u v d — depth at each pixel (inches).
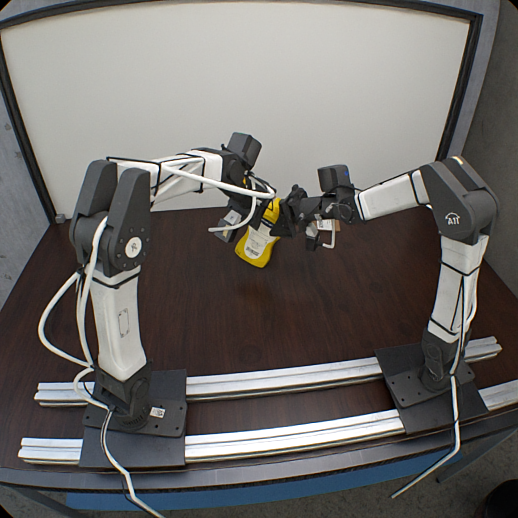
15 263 57.29
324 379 26.27
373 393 26.82
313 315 33.49
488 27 38.02
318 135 43.62
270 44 35.51
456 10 32.80
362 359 27.67
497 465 49.06
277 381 26.17
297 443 22.30
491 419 24.34
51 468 21.22
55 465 21.44
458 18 34.40
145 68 35.50
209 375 28.23
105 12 30.78
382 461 22.95
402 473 42.59
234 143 24.68
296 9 33.19
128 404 21.01
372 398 26.47
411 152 46.62
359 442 23.65
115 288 15.98
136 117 39.11
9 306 33.49
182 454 21.35
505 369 27.84
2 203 48.98
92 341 30.54
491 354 28.52
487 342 28.52
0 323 31.58
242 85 38.31
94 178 15.44
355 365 27.23
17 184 47.28
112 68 34.87
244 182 25.42
